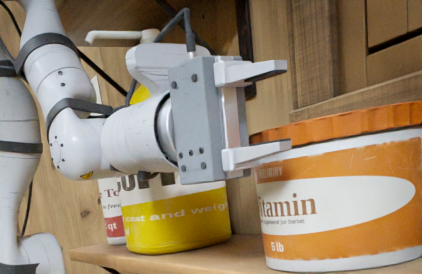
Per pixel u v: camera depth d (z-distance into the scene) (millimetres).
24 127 757
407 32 537
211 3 790
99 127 603
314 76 622
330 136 425
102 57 1156
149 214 711
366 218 435
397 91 533
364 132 420
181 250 718
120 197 772
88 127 595
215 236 738
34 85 643
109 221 935
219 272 544
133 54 463
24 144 760
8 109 739
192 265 598
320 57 610
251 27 725
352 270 446
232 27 759
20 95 745
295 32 636
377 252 441
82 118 669
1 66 669
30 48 640
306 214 449
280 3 672
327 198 438
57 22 669
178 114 464
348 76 602
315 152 434
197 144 453
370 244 439
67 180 1541
